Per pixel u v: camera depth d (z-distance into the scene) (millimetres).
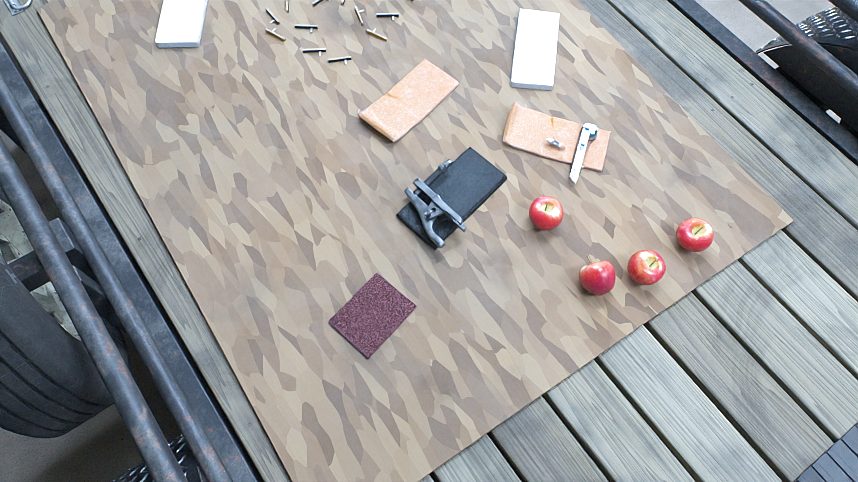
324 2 1712
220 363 1324
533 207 1403
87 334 1079
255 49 1644
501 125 1561
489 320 1358
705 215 1469
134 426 1020
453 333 1345
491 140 1543
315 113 1567
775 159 1548
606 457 1260
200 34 1653
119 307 1222
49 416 1137
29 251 1405
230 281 1384
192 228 1434
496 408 1283
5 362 1033
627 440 1274
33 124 1553
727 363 1342
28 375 1052
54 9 1684
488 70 1629
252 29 1670
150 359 1181
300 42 1656
